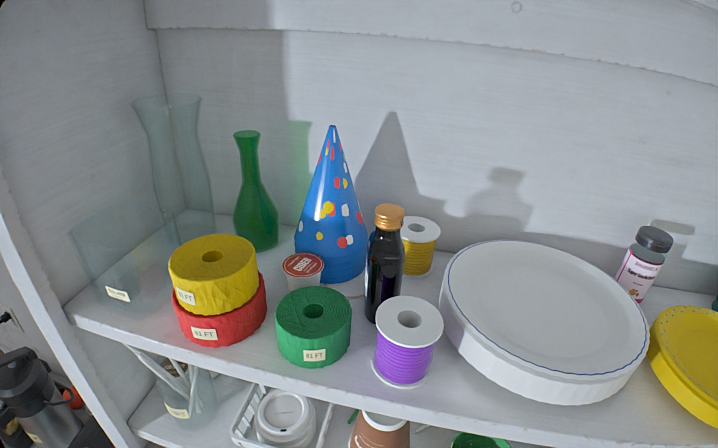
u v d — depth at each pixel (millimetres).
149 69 497
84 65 392
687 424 313
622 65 391
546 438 320
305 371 365
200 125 554
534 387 321
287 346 360
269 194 589
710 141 403
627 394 350
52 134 370
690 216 454
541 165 471
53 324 387
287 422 518
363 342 401
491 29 391
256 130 538
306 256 457
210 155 577
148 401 580
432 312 358
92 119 420
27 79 325
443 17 396
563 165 465
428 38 411
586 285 438
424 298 469
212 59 497
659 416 325
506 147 471
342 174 442
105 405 479
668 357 344
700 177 427
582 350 353
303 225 469
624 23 355
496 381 343
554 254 477
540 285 442
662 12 339
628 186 457
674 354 351
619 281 471
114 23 420
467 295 406
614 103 413
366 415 428
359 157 523
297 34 457
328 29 429
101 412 484
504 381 336
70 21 358
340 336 362
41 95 346
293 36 460
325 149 432
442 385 359
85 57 391
